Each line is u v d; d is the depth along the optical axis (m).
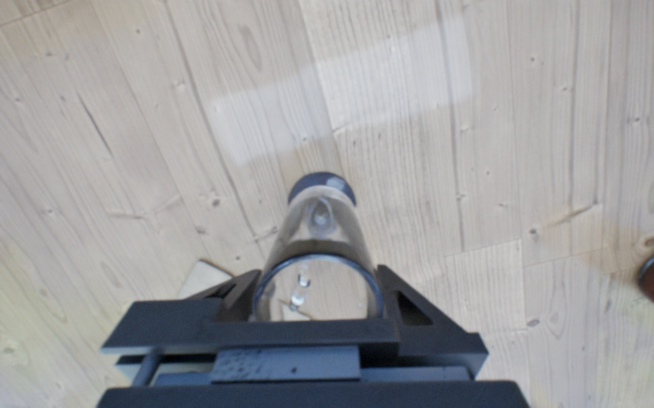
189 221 0.253
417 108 0.221
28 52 0.209
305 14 0.201
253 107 0.221
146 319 0.083
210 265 0.264
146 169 0.238
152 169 0.238
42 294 0.279
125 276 0.272
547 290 0.276
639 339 0.295
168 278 0.272
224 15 0.201
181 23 0.203
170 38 0.206
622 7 0.199
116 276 0.272
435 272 0.269
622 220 0.252
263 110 0.222
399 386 0.064
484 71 0.213
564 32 0.204
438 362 0.096
